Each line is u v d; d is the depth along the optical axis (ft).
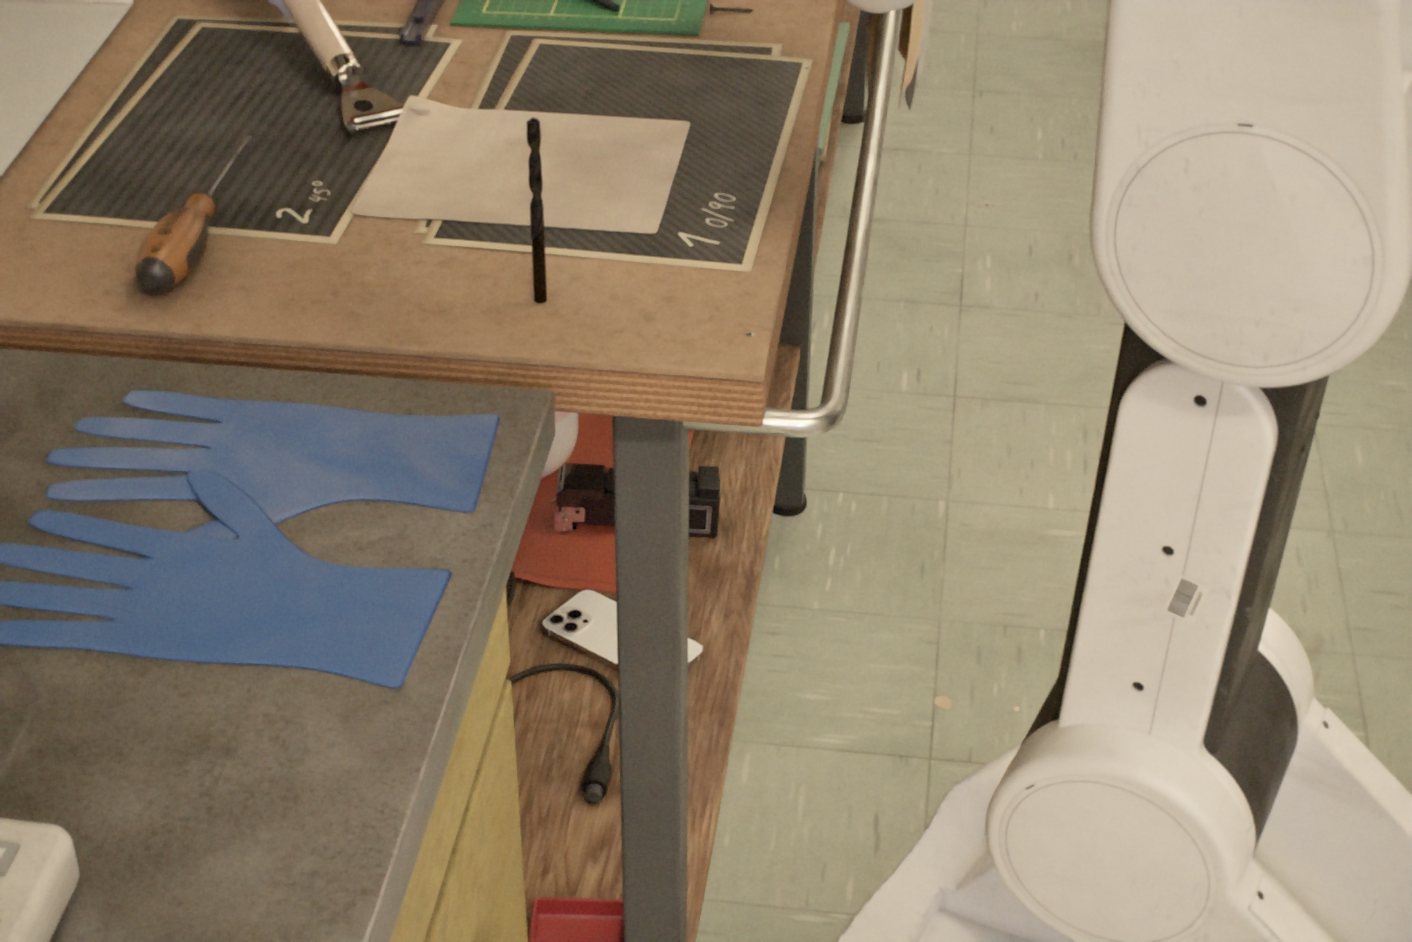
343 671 3.228
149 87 4.869
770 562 8.245
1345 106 3.165
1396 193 3.207
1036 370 9.334
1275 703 4.336
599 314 4.063
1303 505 8.530
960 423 9.005
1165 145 3.333
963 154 10.979
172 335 4.028
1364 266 3.287
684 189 4.456
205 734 3.120
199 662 3.250
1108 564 3.948
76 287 4.153
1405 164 3.192
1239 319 3.435
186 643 3.280
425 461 3.669
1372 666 7.731
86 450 3.698
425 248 4.268
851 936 5.305
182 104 4.795
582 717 6.366
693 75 4.900
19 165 4.571
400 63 4.959
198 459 3.675
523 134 4.654
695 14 5.163
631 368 3.926
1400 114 3.148
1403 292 3.302
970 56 11.940
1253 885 4.129
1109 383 9.250
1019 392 9.194
